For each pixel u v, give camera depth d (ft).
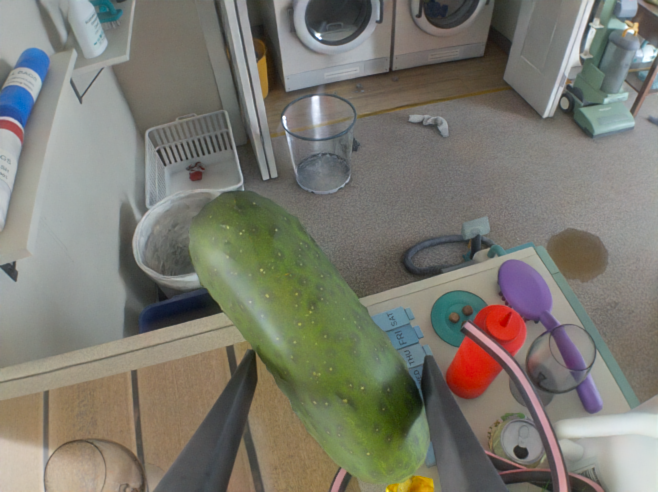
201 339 1.617
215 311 4.037
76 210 3.268
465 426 0.431
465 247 5.456
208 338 1.618
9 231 1.738
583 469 1.254
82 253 3.196
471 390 1.648
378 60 7.569
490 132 6.775
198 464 0.377
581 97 6.726
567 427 1.151
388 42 7.319
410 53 7.627
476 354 1.423
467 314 1.942
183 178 6.439
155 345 1.617
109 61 3.378
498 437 1.543
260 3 7.885
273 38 7.346
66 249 2.929
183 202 4.513
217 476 0.387
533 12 6.261
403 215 5.817
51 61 2.665
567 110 6.938
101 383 1.515
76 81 3.825
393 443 0.500
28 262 2.361
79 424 1.420
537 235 5.511
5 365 1.875
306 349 0.506
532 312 1.853
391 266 5.343
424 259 5.380
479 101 7.283
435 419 0.477
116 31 3.690
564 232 5.518
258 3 8.415
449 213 5.802
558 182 6.066
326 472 1.313
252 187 6.264
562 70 6.150
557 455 1.107
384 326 1.874
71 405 1.463
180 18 5.051
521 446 1.498
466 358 1.506
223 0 4.225
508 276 1.967
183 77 5.698
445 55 7.851
